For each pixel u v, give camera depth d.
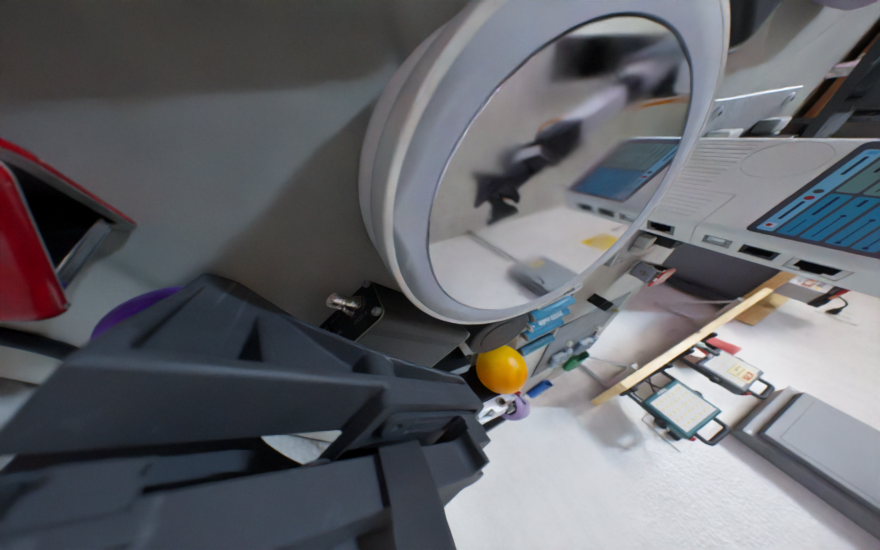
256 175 0.081
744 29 0.089
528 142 0.061
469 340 0.202
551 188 0.076
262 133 0.075
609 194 0.093
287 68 0.068
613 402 0.838
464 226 0.071
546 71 0.051
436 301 0.090
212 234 0.087
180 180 0.074
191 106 0.065
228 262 0.096
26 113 0.055
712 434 0.731
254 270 0.103
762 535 0.560
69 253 0.058
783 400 0.735
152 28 0.055
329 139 0.084
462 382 0.091
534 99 0.054
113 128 0.062
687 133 0.088
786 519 0.576
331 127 0.082
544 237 0.094
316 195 0.094
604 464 0.699
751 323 1.026
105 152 0.064
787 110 0.223
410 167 0.051
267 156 0.079
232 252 0.095
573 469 0.697
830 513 0.576
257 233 0.094
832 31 0.170
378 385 0.058
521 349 0.335
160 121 0.064
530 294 0.125
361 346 0.082
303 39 0.066
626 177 0.091
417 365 0.084
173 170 0.072
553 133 0.062
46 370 0.094
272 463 0.082
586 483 0.669
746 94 0.166
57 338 0.088
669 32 0.057
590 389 0.884
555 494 0.657
